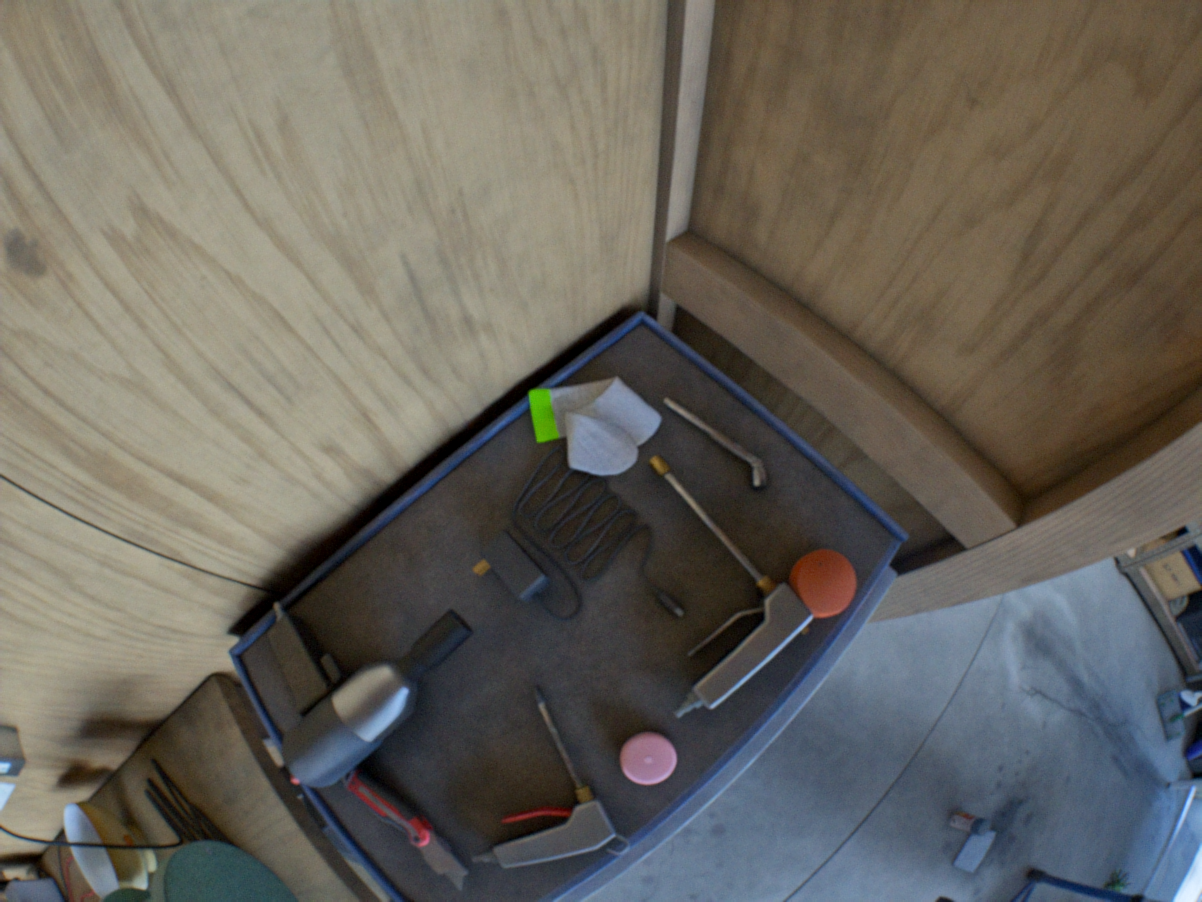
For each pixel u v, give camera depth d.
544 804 0.311
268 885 0.199
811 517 0.442
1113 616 1.041
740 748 0.337
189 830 0.242
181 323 0.186
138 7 0.055
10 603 0.105
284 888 0.212
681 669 0.375
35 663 0.128
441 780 0.317
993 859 0.662
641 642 0.388
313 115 0.174
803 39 0.248
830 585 0.380
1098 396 0.222
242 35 0.111
